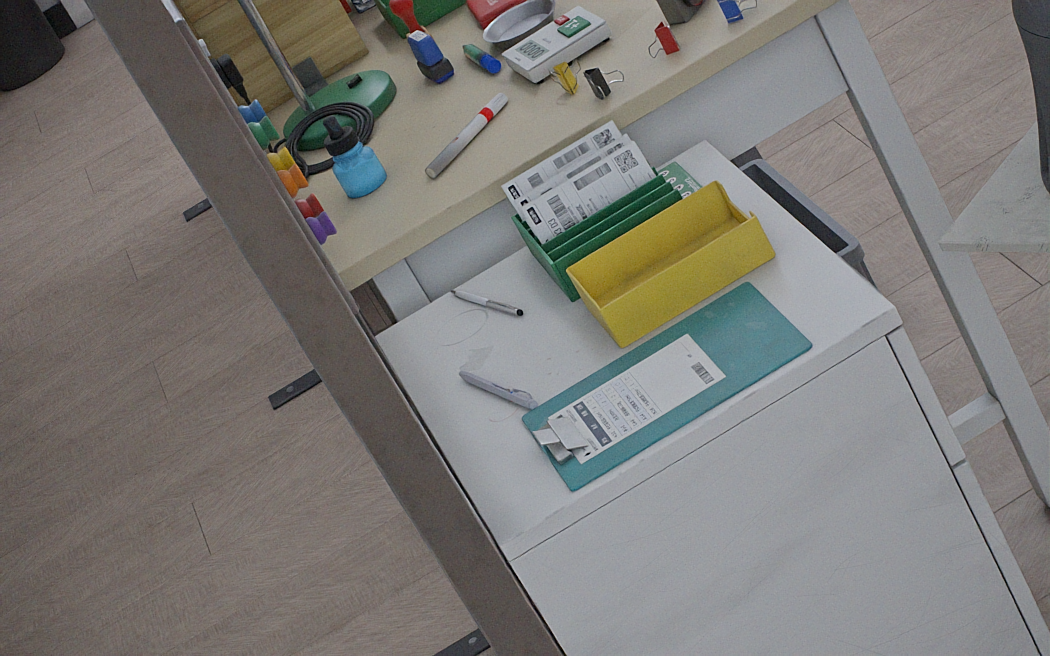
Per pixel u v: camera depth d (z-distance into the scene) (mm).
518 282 2576
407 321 2621
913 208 2822
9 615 4085
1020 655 2374
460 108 2860
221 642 3702
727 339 2281
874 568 2293
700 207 2452
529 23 2968
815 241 2359
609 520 2201
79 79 6267
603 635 2242
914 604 2319
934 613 2329
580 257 2468
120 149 5688
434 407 2441
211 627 3752
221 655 3672
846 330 2204
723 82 2717
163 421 4413
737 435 2204
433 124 2859
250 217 2014
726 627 2273
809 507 2250
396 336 2605
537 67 2800
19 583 4162
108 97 6038
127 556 4062
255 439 4190
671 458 2195
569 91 2743
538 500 2212
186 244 5034
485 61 2897
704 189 2446
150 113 5794
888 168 2805
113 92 6051
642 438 2210
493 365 2455
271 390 4313
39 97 6303
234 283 4761
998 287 3506
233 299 4702
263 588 3775
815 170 4046
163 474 4243
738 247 2355
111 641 3857
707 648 2276
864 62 2741
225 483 4111
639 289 2344
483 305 2570
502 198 2666
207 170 1991
